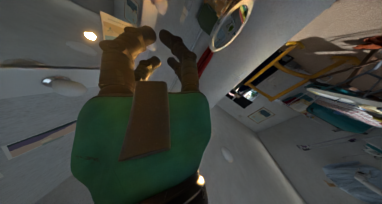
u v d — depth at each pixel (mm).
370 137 2590
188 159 51
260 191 2016
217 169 1729
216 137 2392
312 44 2123
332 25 1662
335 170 2587
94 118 52
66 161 729
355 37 1692
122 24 356
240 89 3300
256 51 1161
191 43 1185
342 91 1686
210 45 362
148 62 139
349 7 1419
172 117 53
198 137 64
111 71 72
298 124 3594
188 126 57
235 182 1786
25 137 441
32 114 398
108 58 78
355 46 1817
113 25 338
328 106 1436
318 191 2651
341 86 1661
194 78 85
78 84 318
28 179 612
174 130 51
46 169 650
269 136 3975
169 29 653
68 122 510
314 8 996
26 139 446
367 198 2287
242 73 1268
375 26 1493
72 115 499
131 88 75
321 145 2994
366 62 1692
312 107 1678
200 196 50
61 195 862
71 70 324
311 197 2670
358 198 2329
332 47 1996
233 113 4364
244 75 1277
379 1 1297
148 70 135
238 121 4330
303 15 1016
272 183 2423
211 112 3361
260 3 1041
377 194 2244
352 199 2403
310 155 3004
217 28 314
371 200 2276
